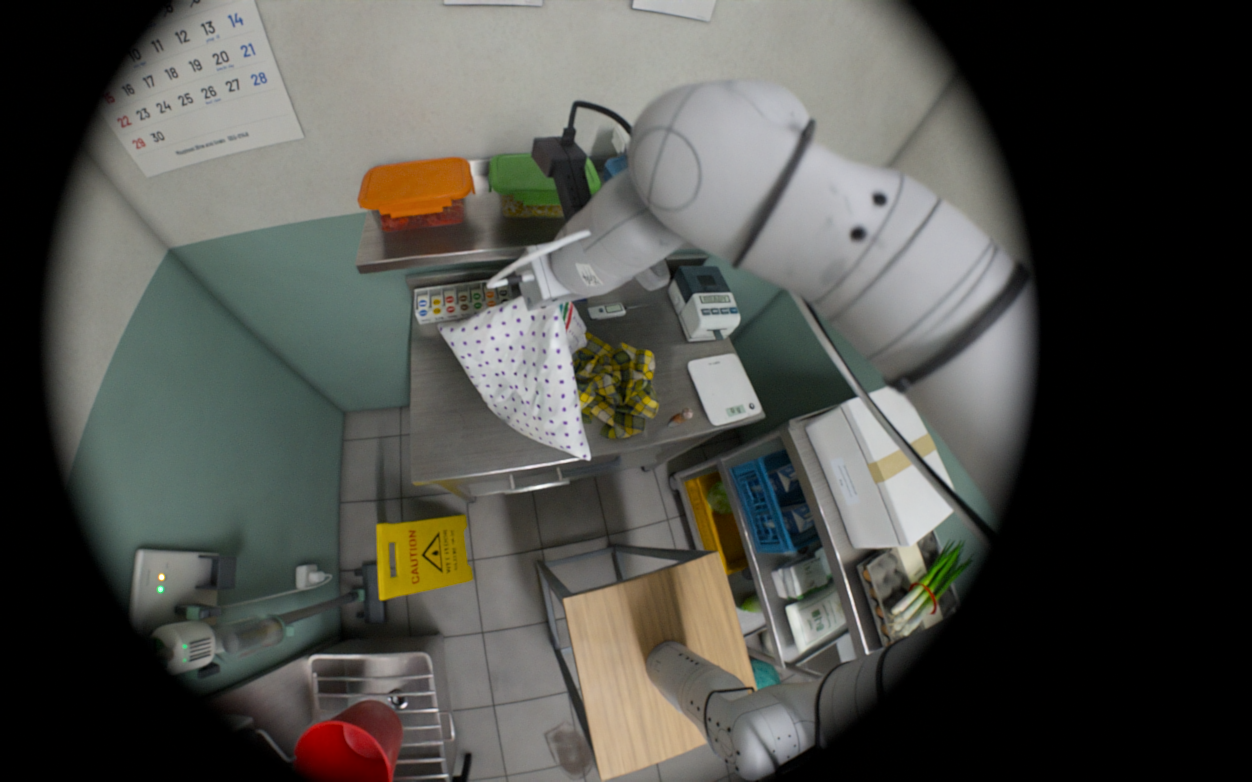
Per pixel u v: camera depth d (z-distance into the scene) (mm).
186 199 522
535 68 499
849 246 97
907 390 93
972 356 72
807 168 98
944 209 79
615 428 732
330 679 742
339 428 1479
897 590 513
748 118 103
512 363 492
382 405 1566
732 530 1246
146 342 526
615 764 383
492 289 887
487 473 695
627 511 1424
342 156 560
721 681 330
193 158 461
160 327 568
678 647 470
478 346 480
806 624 742
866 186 90
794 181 102
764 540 883
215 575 555
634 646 503
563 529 1369
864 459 604
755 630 1024
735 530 1246
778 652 730
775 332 1349
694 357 889
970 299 71
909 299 85
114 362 442
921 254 81
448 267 876
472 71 486
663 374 854
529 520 1381
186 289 655
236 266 704
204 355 707
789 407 1294
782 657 714
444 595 1187
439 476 682
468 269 882
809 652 727
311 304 884
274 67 394
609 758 389
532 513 1398
